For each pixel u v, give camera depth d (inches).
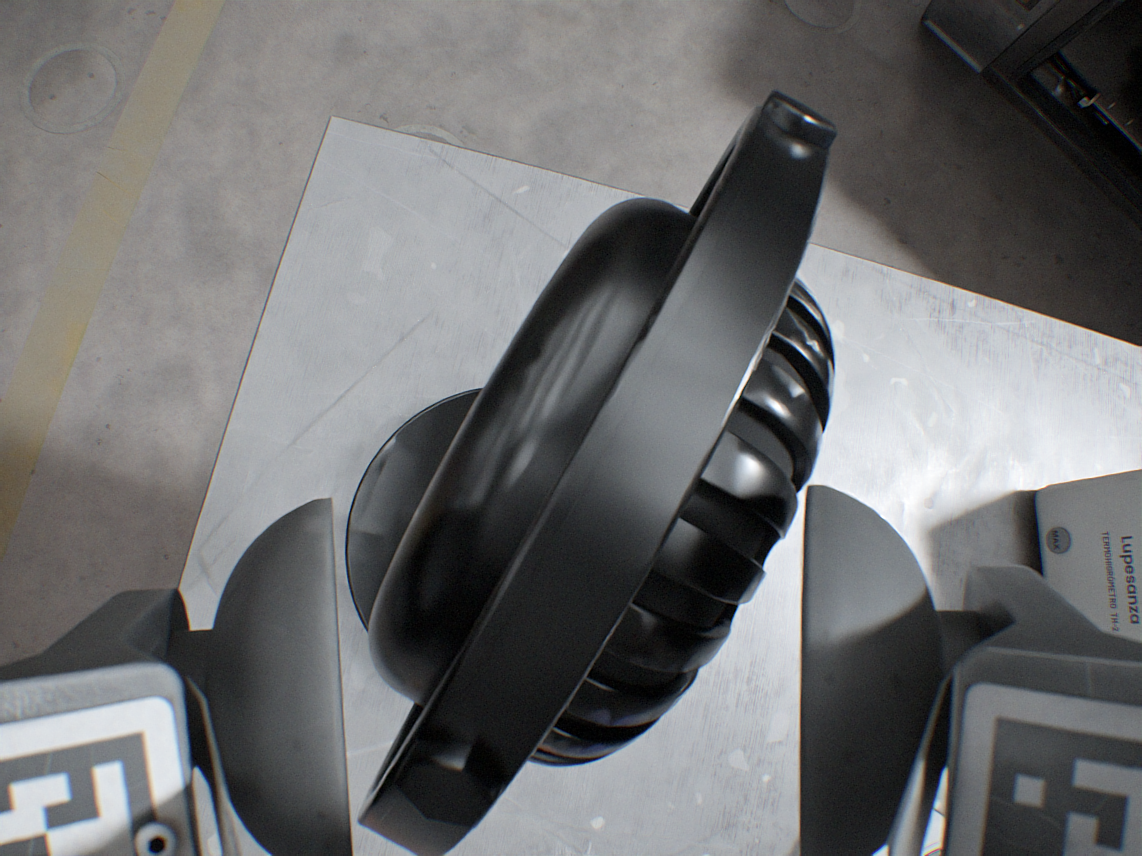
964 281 46.78
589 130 45.61
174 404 39.69
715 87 47.27
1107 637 2.12
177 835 2.14
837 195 46.81
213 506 11.43
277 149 43.08
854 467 12.76
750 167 3.41
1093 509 11.71
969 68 50.21
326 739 2.68
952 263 46.92
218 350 40.51
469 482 3.62
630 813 11.28
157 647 3.01
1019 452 13.19
